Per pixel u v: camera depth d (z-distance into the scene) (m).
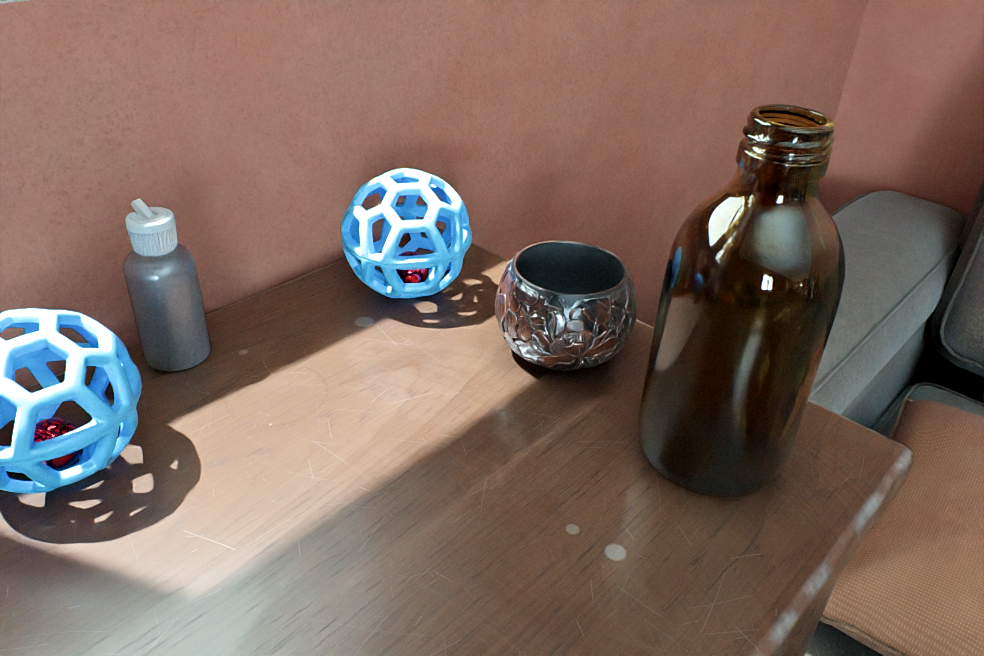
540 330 0.467
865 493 0.419
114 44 0.446
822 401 0.846
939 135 1.265
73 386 0.357
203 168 0.518
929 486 0.805
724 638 0.341
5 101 0.418
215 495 0.397
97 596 0.345
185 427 0.439
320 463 0.420
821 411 0.476
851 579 0.727
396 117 0.624
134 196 0.491
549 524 0.391
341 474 0.414
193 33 0.477
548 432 0.449
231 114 0.517
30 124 0.431
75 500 0.391
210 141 0.514
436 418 0.455
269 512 0.390
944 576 0.703
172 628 0.333
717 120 1.038
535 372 0.496
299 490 0.403
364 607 0.346
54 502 0.389
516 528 0.388
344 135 0.593
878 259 1.048
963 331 1.074
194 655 0.323
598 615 0.348
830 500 0.413
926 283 1.063
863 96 1.320
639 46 0.835
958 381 1.212
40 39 0.418
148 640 0.328
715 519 0.399
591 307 0.461
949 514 0.762
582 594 0.357
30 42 0.415
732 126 1.079
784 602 0.358
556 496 0.407
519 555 0.374
